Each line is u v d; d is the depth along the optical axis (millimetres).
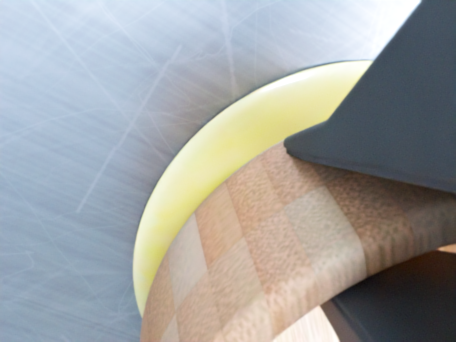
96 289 165
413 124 57
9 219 150
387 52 62
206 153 147
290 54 143
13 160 143
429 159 55
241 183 117
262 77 145
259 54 142
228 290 97
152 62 138
